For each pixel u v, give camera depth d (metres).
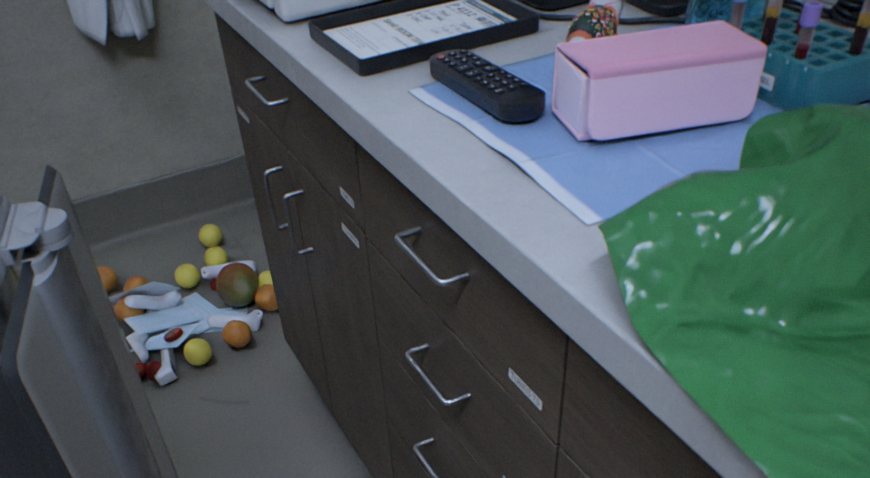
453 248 0.795
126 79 2.133
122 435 0.825
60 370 0.705
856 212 0.518
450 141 0.767
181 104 2.235
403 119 0.810
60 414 0.681
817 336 0.518
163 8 2.072
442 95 0.842
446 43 0.919
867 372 0.474
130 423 0.858
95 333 0.786
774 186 0.516
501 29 0.940
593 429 0.667
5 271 0.680
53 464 0.658
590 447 0.683
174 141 2.287
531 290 0.629
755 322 0.527
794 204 0.514
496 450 0.881
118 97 2.151
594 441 0.673
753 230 0.516
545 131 0.763
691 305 0.526
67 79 2.070
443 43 0.917
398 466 1.291
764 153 0.587
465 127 0.784
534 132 0.763
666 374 0.508
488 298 0.762
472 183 0.704
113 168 2.256
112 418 0.803
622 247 0.528
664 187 0.545
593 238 0.627
